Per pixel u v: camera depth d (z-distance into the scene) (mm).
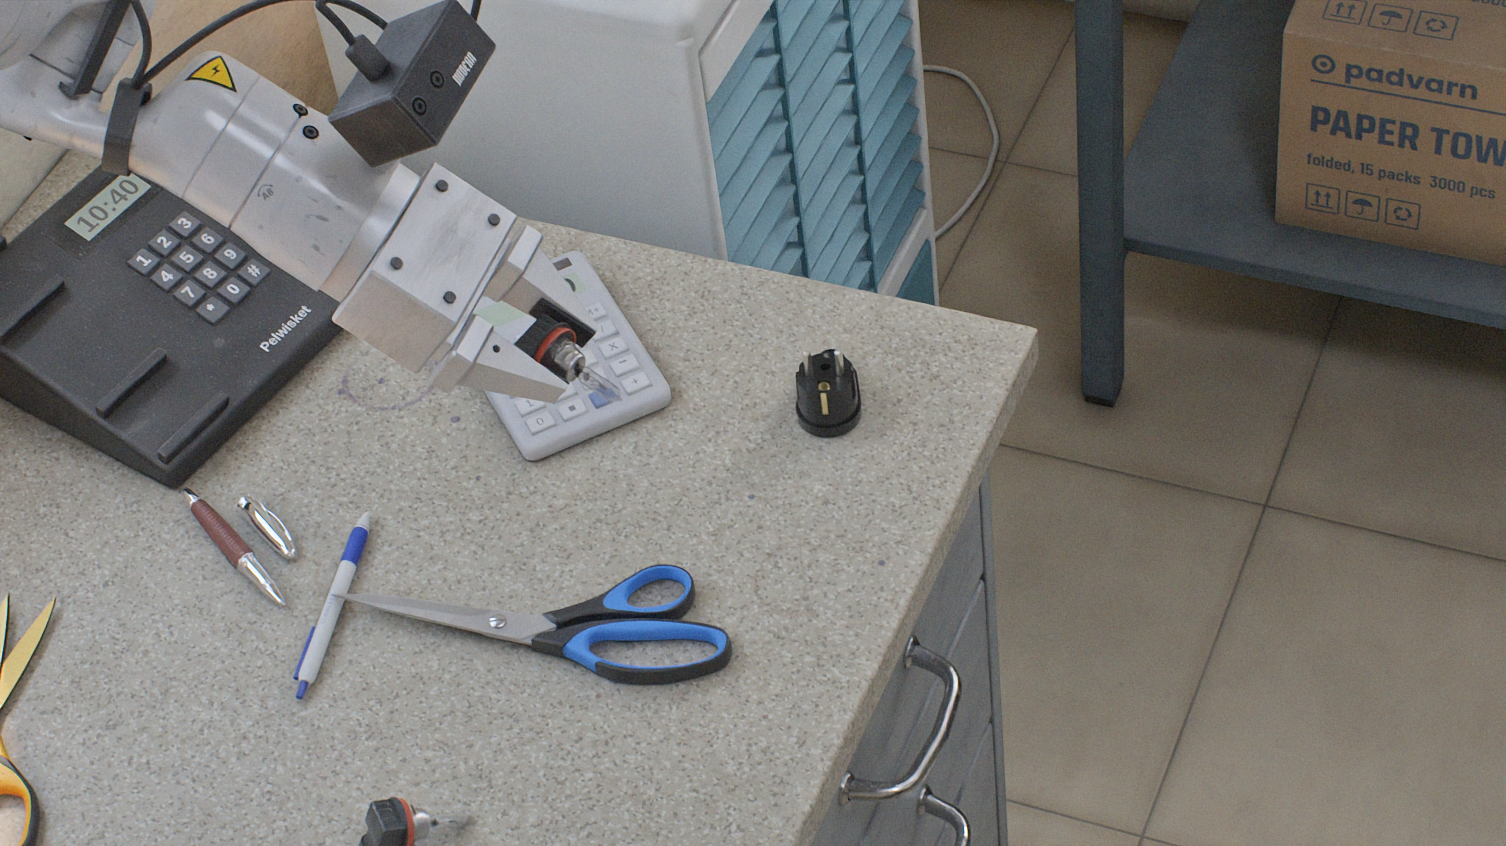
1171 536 2507
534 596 1545
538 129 1864
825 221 2108
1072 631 2441
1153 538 2508
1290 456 2561
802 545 1552
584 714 1482
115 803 1470
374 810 1406
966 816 1895
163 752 1492
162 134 1221
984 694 1864
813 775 1437
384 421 1658
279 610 1558
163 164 1229
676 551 1558
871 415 1618
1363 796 2280
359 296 1250
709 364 1663
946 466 1583
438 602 1537
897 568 1532
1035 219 2832
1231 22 2714
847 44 2051
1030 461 2592
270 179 1228
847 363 1600
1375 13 2340
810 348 1664
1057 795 2316
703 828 1420
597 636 1508
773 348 1667
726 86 1840
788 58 1953
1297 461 2556
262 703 1510
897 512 1562
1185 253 2490
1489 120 2316
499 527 1586
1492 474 2518
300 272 1252
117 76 1924
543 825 1432
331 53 1894
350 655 1528
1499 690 2342
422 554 1577
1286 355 2655
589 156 1863
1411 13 2335
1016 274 2776
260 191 1229
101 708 1519
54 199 1844
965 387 1627
